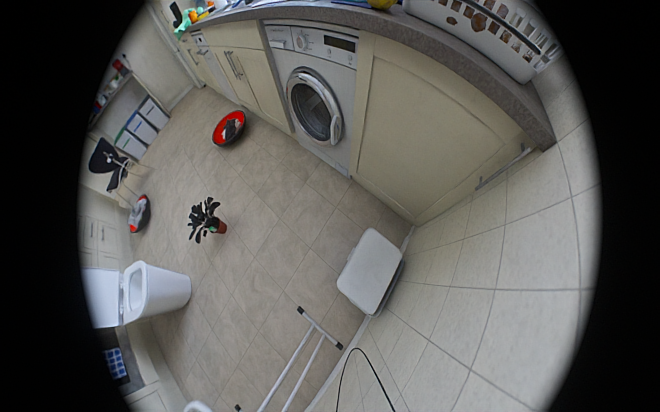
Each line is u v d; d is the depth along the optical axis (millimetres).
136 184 1231
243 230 1026
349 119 664
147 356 533
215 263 947
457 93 276
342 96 582
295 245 994
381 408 288
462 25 203
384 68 363
